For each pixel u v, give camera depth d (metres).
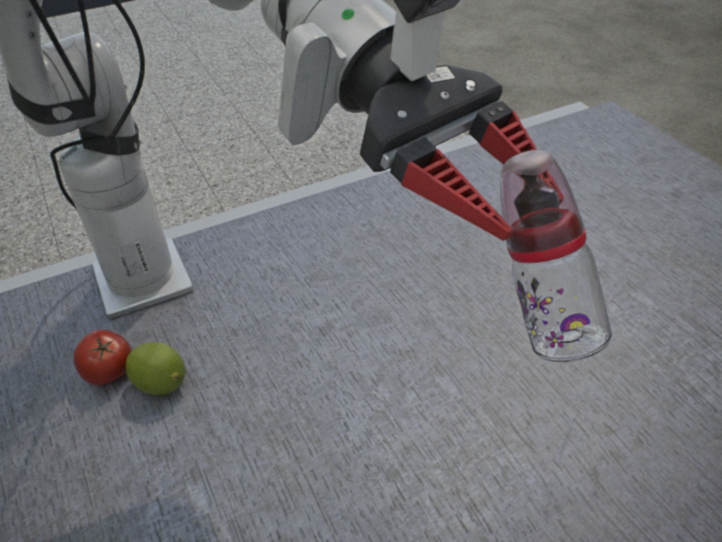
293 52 0.407
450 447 0.704
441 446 0.705
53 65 0.665
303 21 0.458
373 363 0.792
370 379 0.775
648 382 0.758
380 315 0.850
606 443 0.702
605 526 0.635
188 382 0.780
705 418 0.720
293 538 0.636
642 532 0.629
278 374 0.784
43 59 0.641
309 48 0.404
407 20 0.392
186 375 0.788
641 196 1.018
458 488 0.669
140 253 0.831
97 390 0.776
